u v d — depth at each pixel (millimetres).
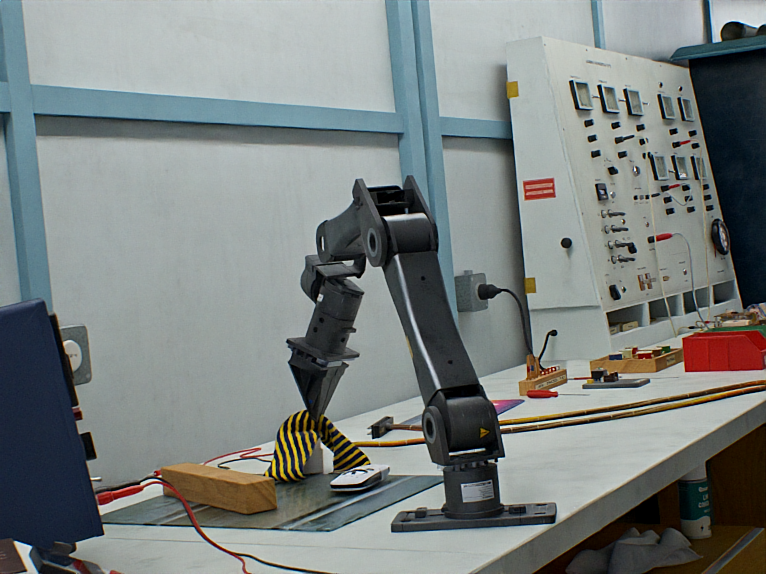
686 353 2861
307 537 1568
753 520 3682
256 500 1725
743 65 4649
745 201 4682
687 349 2859
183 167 2279
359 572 1379
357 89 2798
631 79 3855
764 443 3650
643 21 4436
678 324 3769
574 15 3899
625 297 3452
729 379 2678
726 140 4698
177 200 2259
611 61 3737
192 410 2259
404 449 2161
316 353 1930
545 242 3345
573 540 1568
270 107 2483
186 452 2239
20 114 1929
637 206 3675
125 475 2105
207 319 2310
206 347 2303
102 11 2126
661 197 3869
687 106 4269
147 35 2218
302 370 1997
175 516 1753
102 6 2126
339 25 2752
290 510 1723
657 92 4040
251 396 2407
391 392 2843
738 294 4342
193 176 2301
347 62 2770
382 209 1746
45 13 2015
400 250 1673
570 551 2470
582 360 3312
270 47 2529
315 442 1973
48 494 1378
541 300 3363
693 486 2471
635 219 3639
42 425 1376
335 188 2699
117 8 2157
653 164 3843
